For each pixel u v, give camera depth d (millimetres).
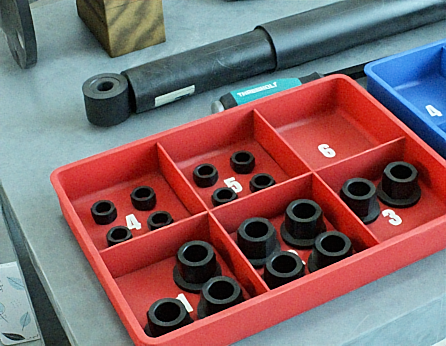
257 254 795
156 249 799
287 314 743
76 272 809
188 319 726
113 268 787
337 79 957
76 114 1008
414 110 901
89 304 777
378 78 950
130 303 772
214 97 1021
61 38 1148
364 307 759
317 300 752
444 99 994
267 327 741
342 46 1064
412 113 902
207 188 890
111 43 1085
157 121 989
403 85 1015
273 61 1028
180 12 1186
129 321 695
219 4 1198
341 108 981
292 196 846
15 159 948
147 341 678
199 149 922
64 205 810
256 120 926
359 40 1071
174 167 856
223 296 762
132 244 781
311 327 745
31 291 1424
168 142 896
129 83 969
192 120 987
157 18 1095
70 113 1010
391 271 782
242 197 816
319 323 748
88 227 852
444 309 790
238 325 719
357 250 805
